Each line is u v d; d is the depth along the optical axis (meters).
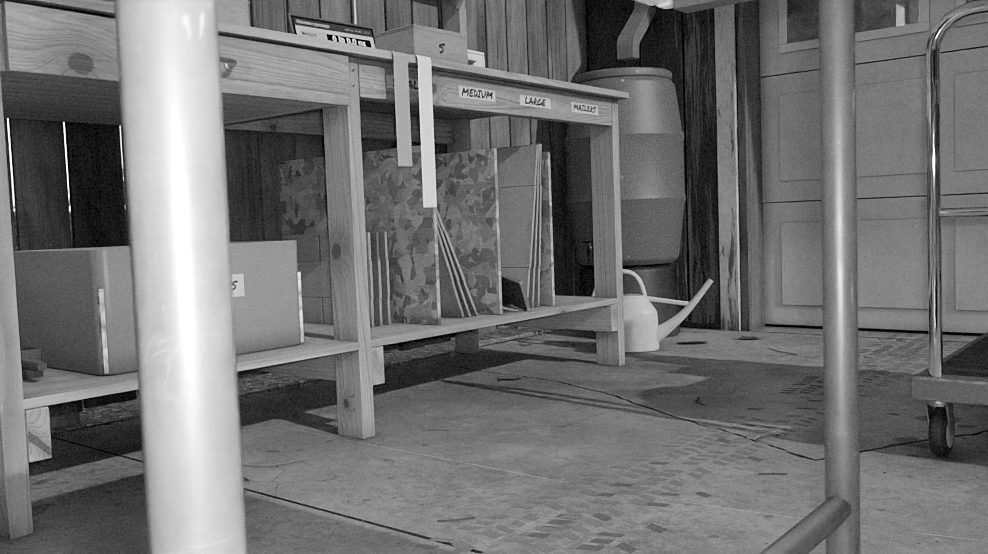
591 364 3.004
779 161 3.742
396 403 2.465
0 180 1.437
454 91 2.290
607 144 2.908
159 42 0.219
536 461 1.817
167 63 0.219
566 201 3.752
